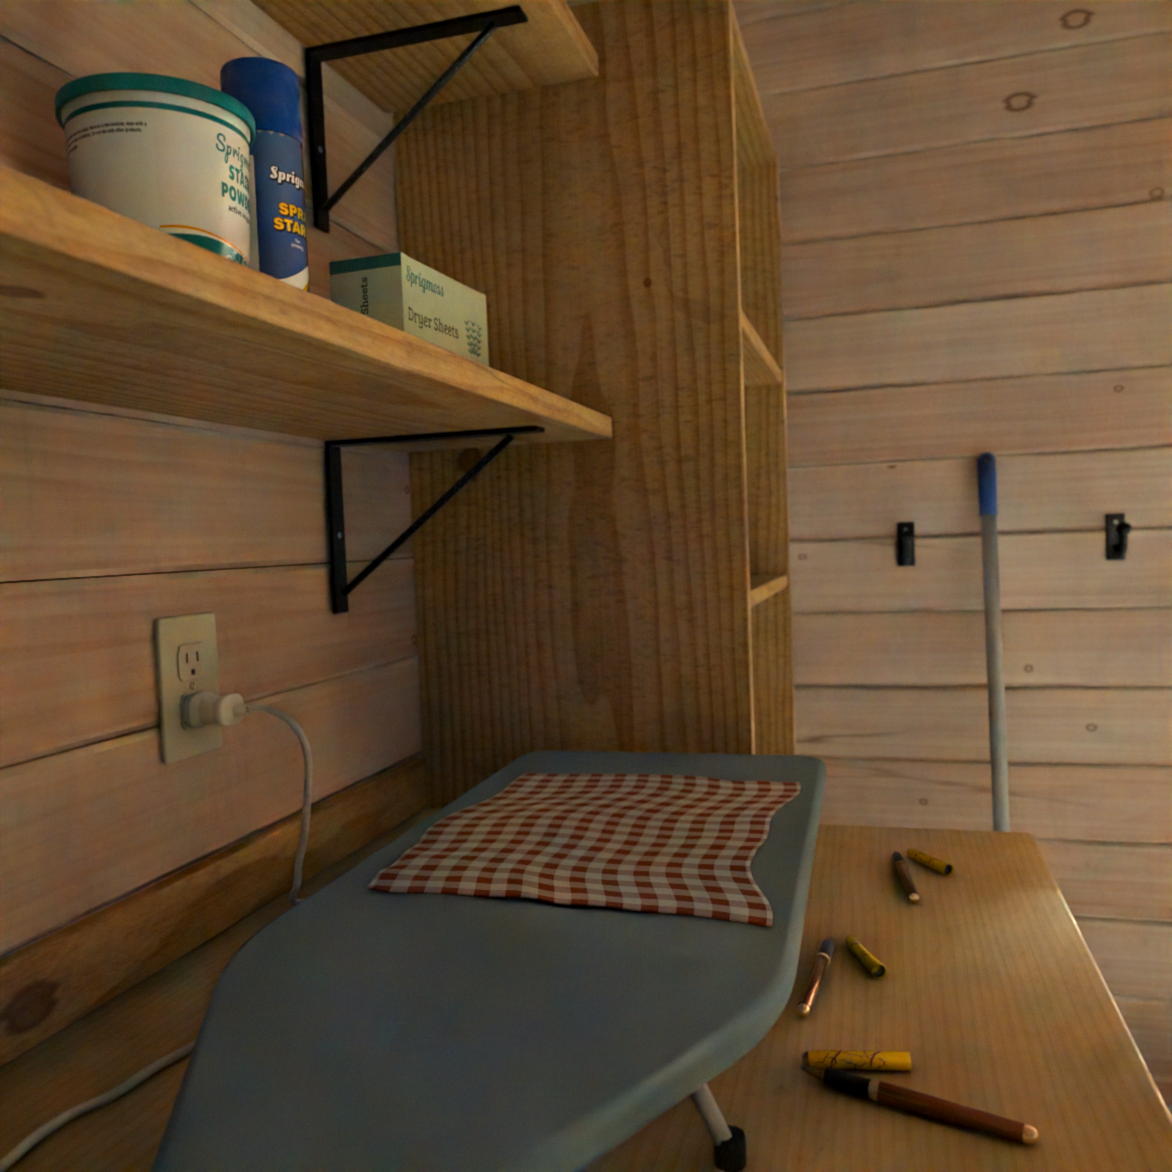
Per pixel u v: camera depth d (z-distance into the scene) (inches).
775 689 63.80
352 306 33.67
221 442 34.35
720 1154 19.44
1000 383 61.29
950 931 30.51
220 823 33.81
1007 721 62.25
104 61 29.53
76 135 22.18
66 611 27.66
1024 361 60.85
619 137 44.03
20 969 25.06
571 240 44.89
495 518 46.64
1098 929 61.44
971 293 61.47
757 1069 23.06
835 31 62.84
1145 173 58.48
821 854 38.27
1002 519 61.69
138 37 30.93
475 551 47.01
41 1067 24.42
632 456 44.65
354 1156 14.82
